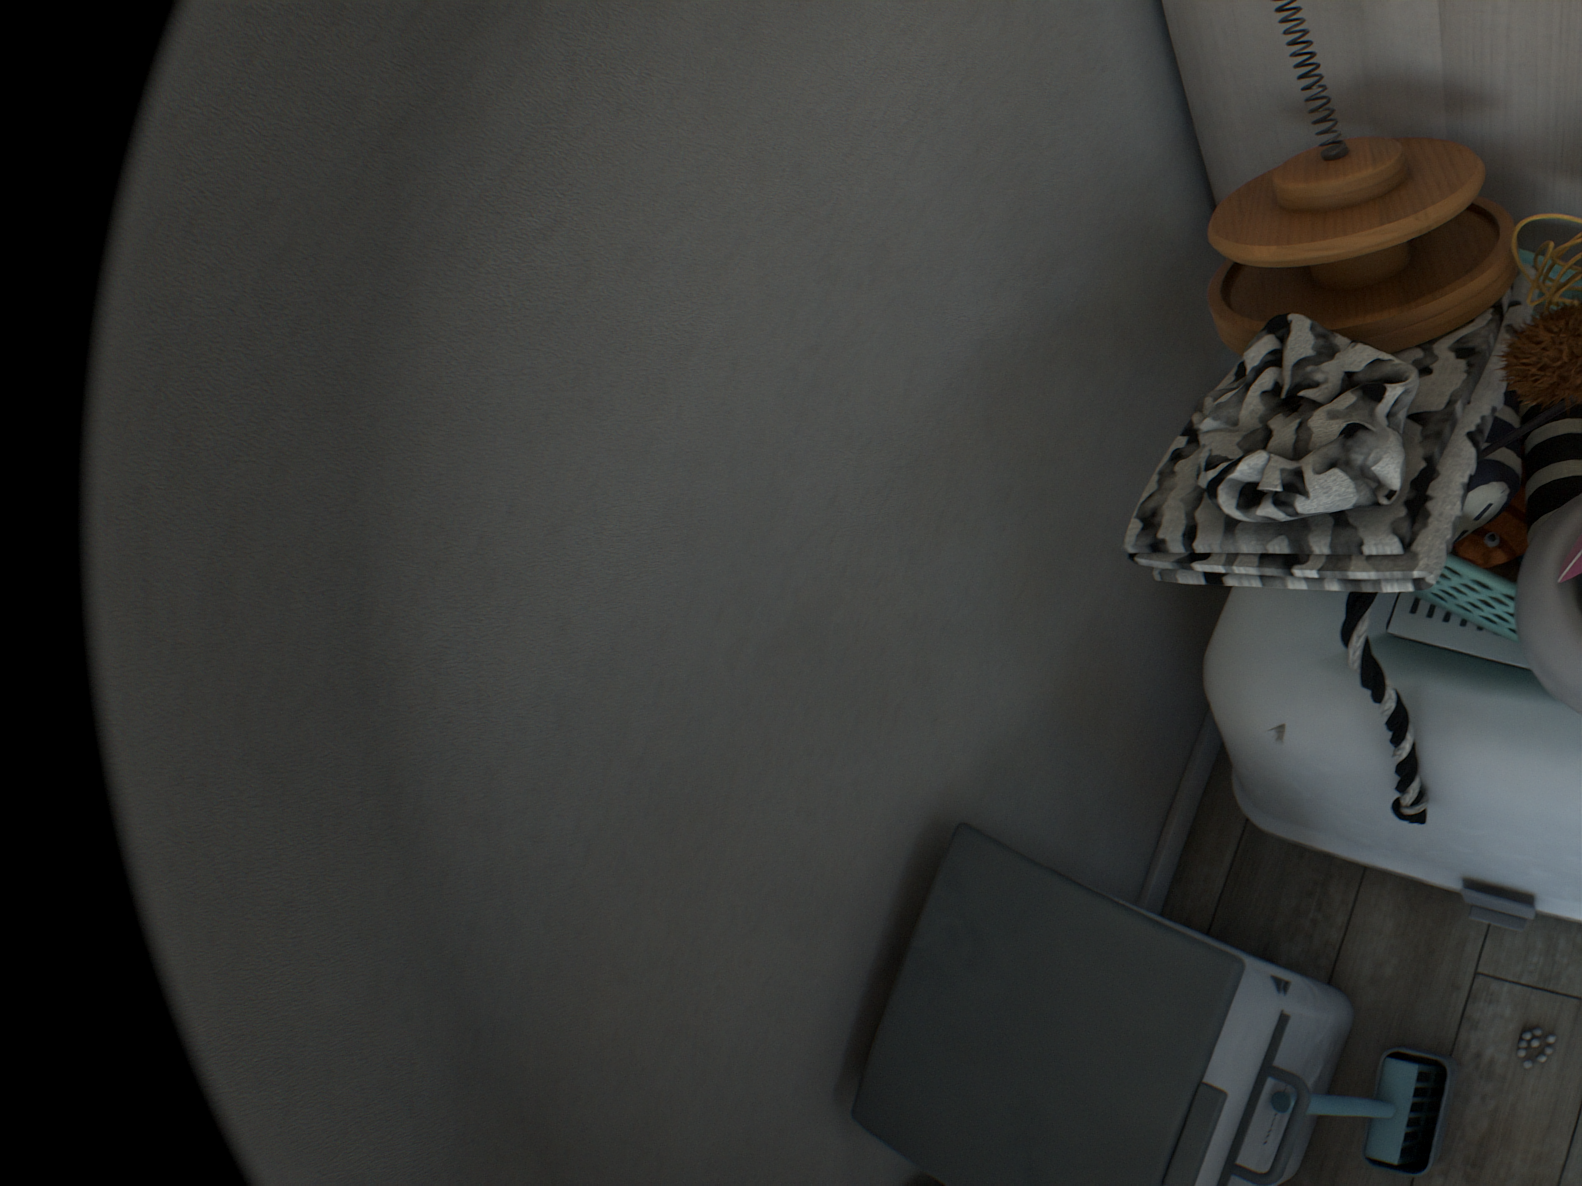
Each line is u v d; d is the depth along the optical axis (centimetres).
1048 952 47.5
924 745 51.5
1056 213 54.4
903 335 43.7
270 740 7.9
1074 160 54.4
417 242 14.1
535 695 22.6
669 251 27.0
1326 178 48.5
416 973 13.4
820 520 40.2
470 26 13.2
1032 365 56.3
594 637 26.0
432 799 16.4
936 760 52.9
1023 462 57.7
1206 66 60.8
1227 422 43.4
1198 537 41.2
